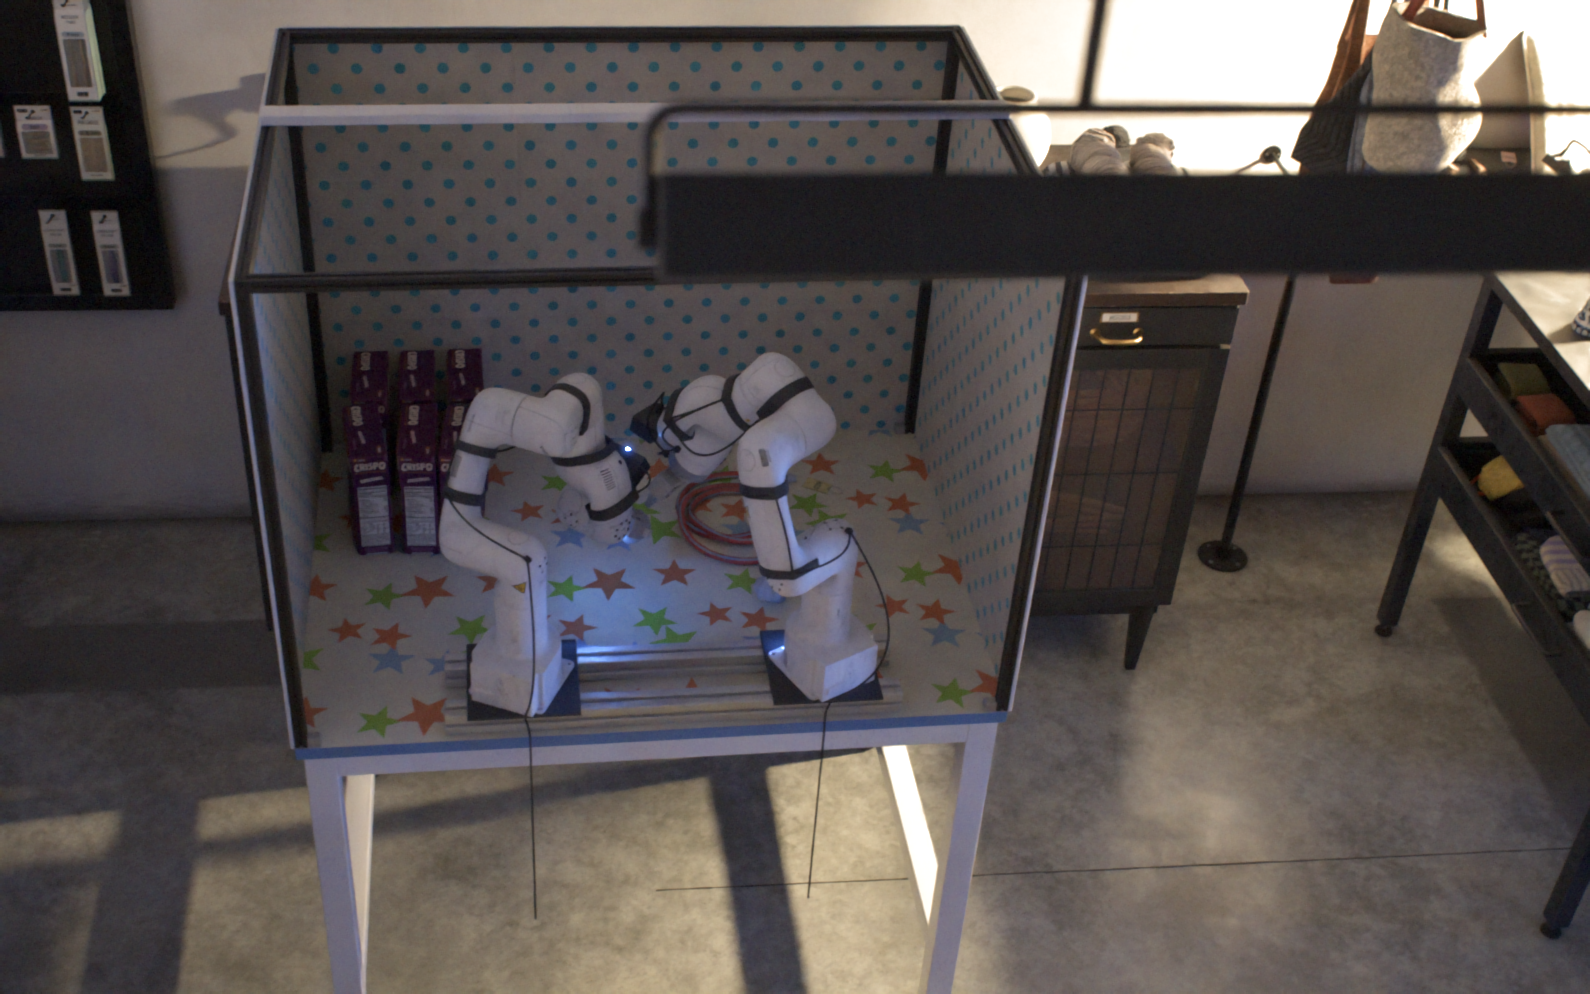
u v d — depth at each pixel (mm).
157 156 4117
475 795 3995
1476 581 4762
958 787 3198
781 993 3623
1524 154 4429
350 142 3215
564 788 4025
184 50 3981
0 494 4596
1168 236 951
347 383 3499
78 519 4664
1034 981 3678
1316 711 4343
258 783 3990
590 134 3264
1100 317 3787
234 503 4685
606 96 3226
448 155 3253
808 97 3275
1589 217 977
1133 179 947
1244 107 940
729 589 3302
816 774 4097
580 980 3623
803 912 3786
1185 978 3703
